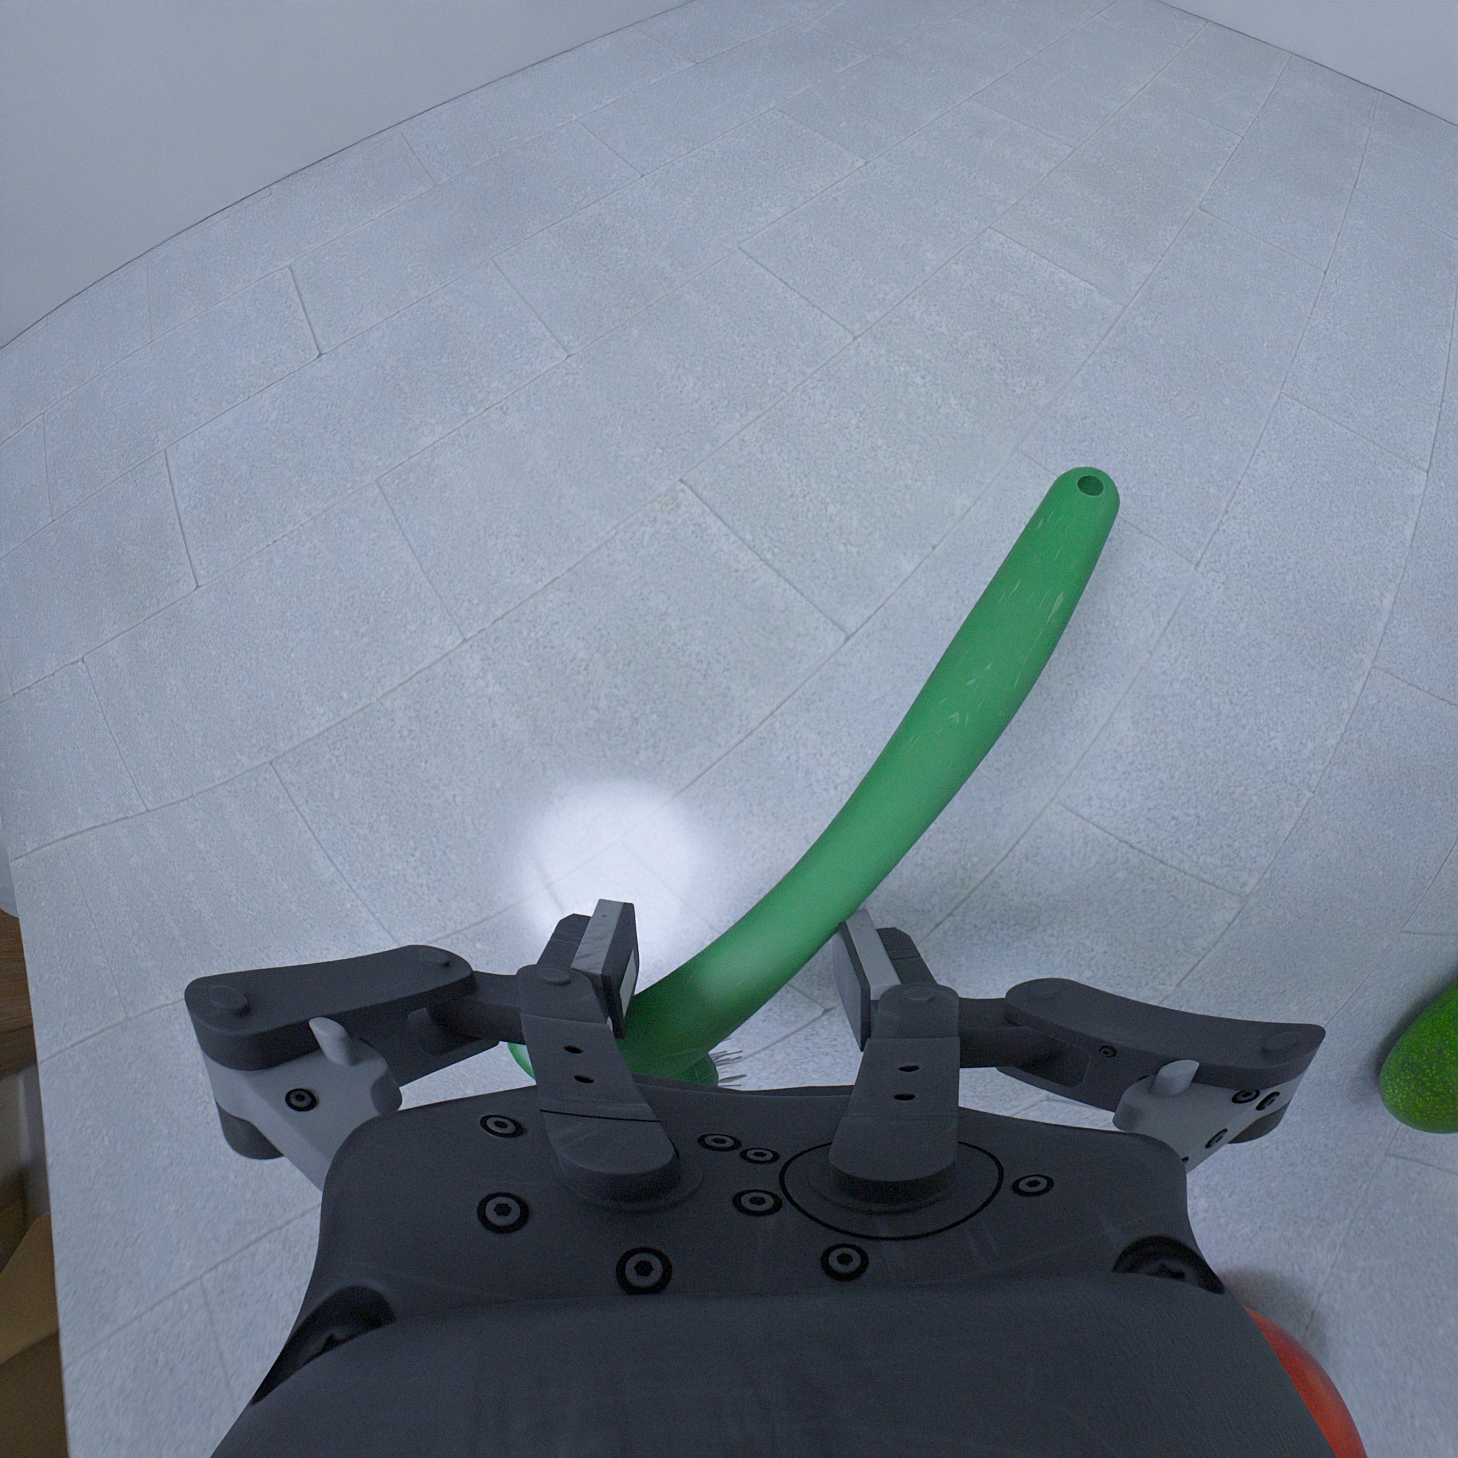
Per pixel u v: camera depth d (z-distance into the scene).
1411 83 0.605
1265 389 0.343
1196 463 0.309
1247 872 0.142
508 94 0.573
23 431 0.213
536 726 0.199
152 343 0.312
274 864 0.096
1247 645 0.229
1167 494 0.296
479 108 0.554
